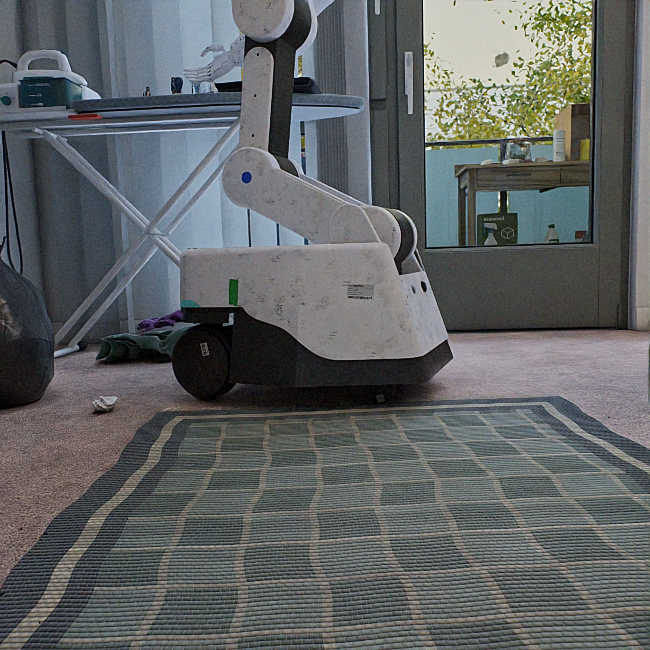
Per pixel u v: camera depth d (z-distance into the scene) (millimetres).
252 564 711
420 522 805
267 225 2468
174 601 640
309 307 1381
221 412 1402
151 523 830
